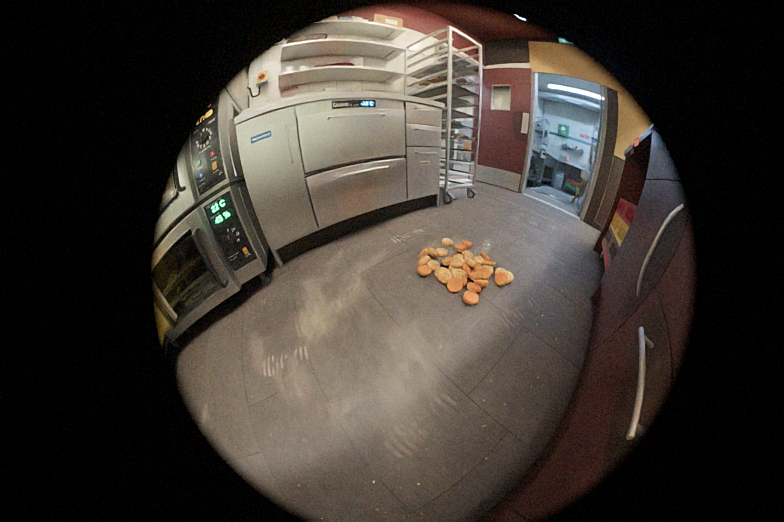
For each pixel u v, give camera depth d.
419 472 0.230
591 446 0.086
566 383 0.366
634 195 0.540
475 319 0.593
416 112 0.810
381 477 0.212
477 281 0.685
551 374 0.403
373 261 0.847
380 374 0.441
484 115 1.810
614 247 0.580
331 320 0.575
